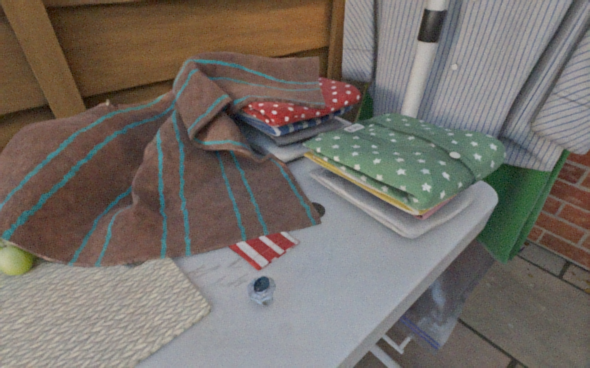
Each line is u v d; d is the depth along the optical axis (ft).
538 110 1.554
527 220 2.072
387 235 1.142
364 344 0.873
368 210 1.208
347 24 2.054
